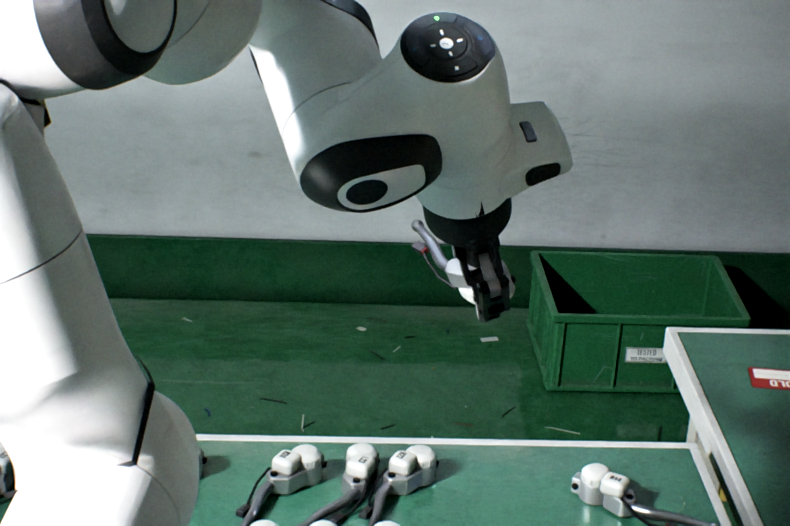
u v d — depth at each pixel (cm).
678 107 409.0
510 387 390.9
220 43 132.0
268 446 204.8
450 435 372.0
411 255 416.6
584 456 207.5
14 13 113.2
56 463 122.9
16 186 112.8
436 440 208.3
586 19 399.2
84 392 118.0
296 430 369.6
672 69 405.4
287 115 152.0
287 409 376.7
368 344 403.5
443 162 153.2
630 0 398.3
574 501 199.2
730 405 220.0
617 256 411.0
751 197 419.1
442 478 201.4
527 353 404.8
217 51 132.4
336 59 151.8
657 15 400.2
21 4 112.9
